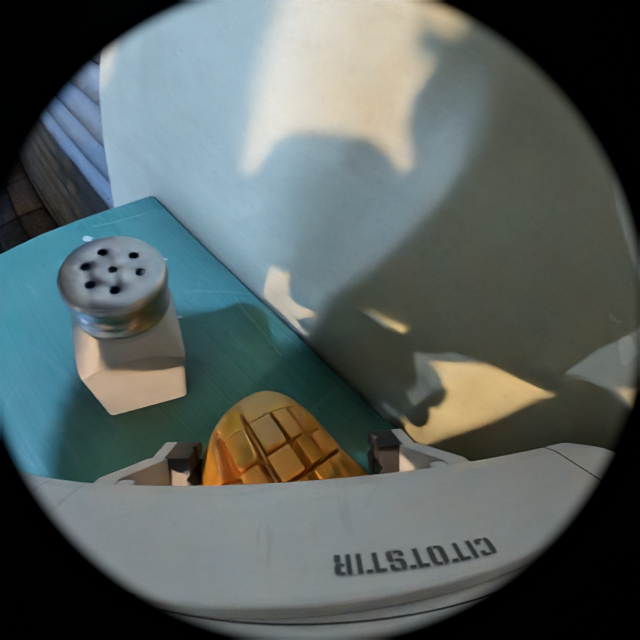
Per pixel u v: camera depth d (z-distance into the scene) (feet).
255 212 0.644
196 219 0.812
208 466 0.358
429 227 0.423
